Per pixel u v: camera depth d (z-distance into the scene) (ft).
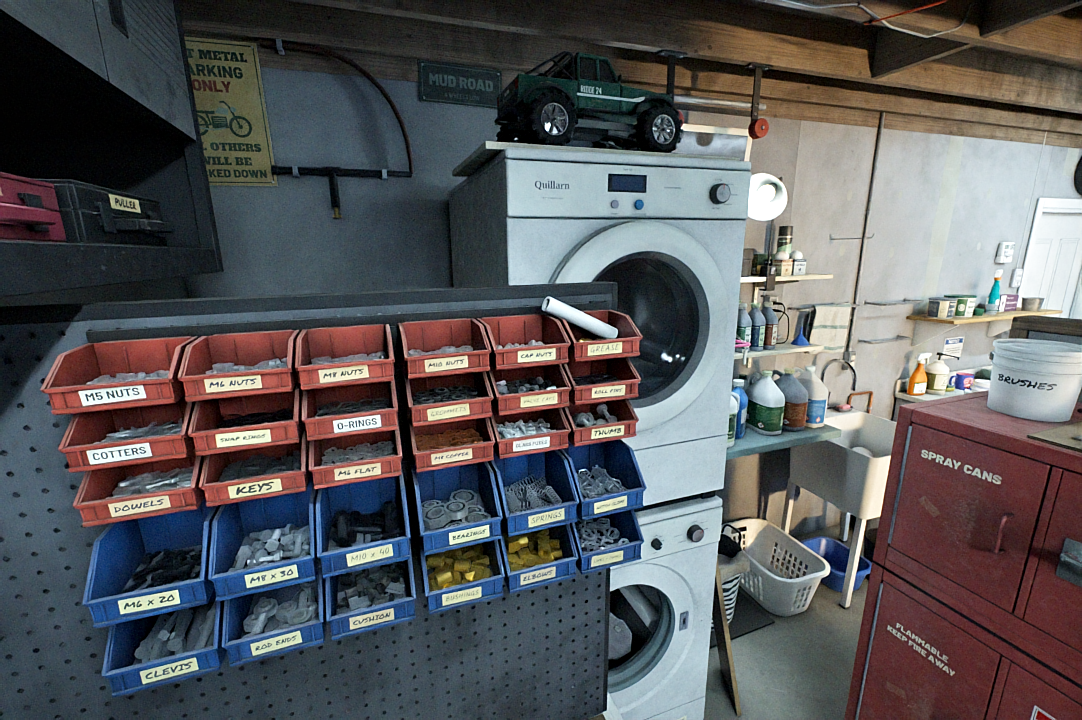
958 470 4.071
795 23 5.982
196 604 1.592
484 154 3.601
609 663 5.554
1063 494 3.448
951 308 9.032
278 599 1.991
